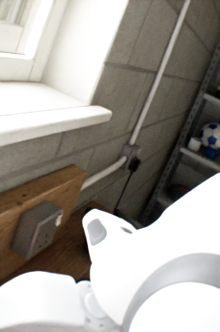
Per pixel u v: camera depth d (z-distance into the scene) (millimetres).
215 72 2547
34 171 681
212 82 2568
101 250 316
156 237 279
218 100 2149
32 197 614
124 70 874
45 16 722
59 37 788
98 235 333
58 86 804
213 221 245
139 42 877
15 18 714
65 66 790
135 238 298
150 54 1008
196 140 2321
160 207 2895
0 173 570
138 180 1818
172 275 171
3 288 293
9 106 550
